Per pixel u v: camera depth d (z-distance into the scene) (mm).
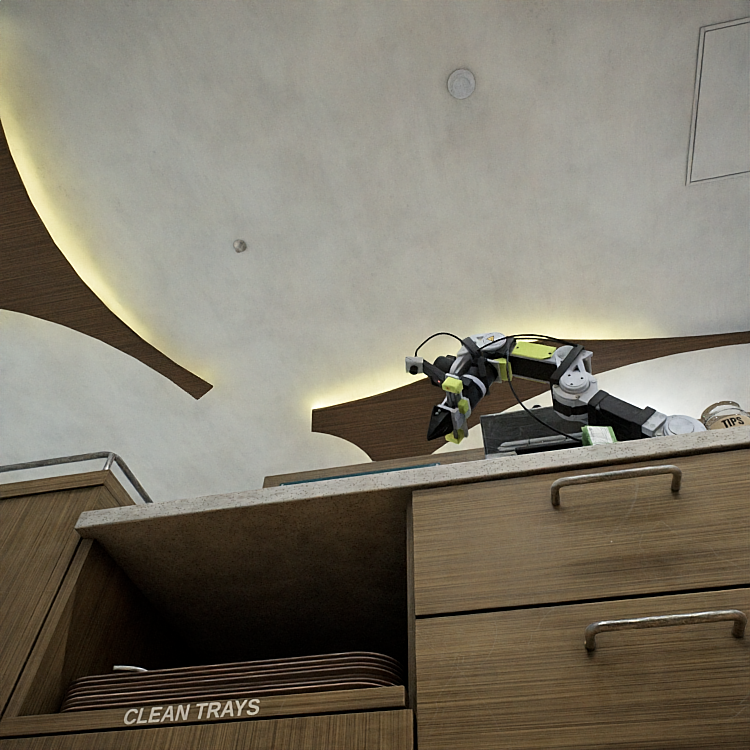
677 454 781
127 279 3044
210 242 2909
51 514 964
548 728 583
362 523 880
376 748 600
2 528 964
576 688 604
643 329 3200
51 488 1004
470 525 768
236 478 3991
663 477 762
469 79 2415
